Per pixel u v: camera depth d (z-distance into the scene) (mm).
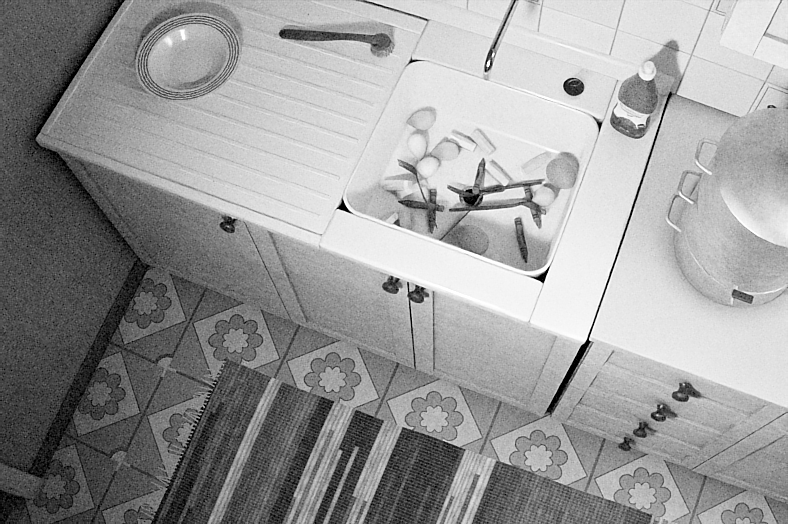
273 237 1904
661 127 1793
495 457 2403
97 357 2522
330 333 2424
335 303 2170
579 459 2390
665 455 2242
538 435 2420
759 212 1361
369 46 1901
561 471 2379
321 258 1903
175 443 2450
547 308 1657
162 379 2522
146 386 2516
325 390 2493
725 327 1627
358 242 1723
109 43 1942
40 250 2056
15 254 1959
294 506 2369
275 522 2354
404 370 2506
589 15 1708
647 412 1959
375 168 1892
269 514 2363
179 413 2482
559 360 1867
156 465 2427
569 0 1692
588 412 2142
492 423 2439
